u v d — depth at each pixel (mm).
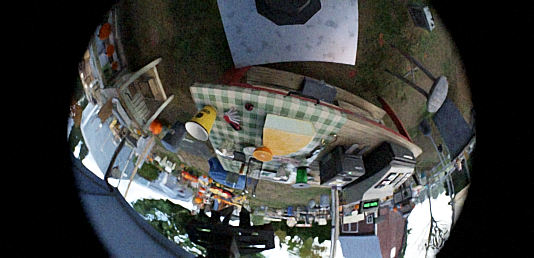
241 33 307
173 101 1386
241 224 145
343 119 346
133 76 515
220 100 364
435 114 567
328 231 10972
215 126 476
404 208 389
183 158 3501
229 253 86
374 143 404
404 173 337
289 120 373
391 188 427
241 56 377
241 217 162
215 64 956
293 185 621
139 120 767
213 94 347
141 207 3794
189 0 392
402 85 676
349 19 202
